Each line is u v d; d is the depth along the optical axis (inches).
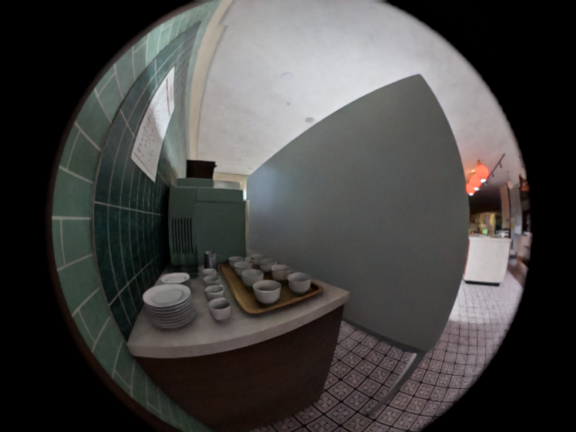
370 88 36.25
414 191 13.49
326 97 62.46
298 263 34.41
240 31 18.72
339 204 24.04
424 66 12.79
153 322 8.41
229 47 26.24
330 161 25.15
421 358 9.23
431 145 10.41
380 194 17.65
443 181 10.04
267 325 12.58
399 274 15.17
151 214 18.49
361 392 19.20
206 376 8.18
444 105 24.34
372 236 18.96
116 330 4.07
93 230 4.10
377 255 18.20
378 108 15.33
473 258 46.30
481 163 41.08
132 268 10.38
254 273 22.44
